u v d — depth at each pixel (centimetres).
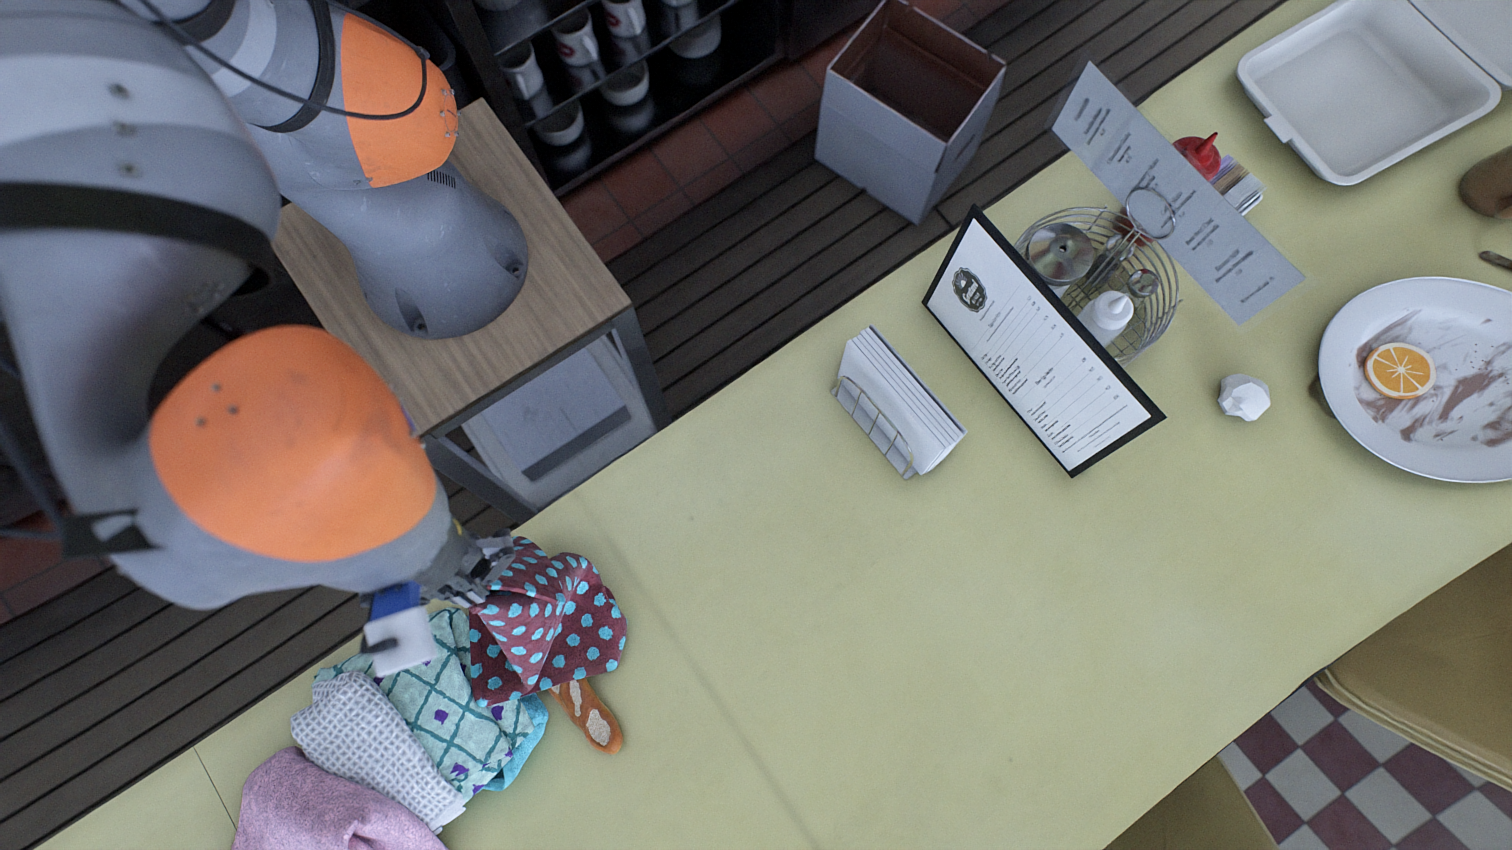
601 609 103.0
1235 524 109.0
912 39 209.9
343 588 58.5
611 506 109.3
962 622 105.7
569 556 100.3
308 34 78.4
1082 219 119.9
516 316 127.9
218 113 52.1
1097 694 103.7
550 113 191.3
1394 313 114.3
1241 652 105.0
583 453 192.7
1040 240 102.2
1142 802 100.7
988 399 113.1
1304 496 110.0
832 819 100.0
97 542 47.1
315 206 102.5
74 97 47.3
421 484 54.6
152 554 47.4
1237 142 122.9
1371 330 114.0
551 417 184.3
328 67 80.3
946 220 224.9
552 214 132.2
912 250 222.2
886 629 105.5
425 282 116.5
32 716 193.5
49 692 194.6
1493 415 111.8
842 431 112.0
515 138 188.6
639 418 194.8
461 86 175.5
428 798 94.9
